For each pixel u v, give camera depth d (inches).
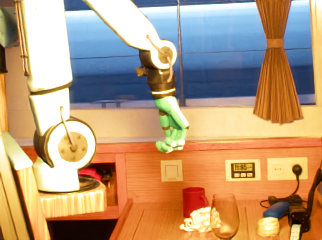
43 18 65.21
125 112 129.20
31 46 65.84
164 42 71.27
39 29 65.34
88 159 67.59
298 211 98.45
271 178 115.79
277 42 118.13
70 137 65.89
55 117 66.34
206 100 171.40
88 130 67.35
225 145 115.21
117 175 117.38
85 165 67.90
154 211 112.51
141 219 108.60
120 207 118.02
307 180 115.54
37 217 61.95
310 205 102.83
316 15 118.95
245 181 116.34
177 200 117.62
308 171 115.34
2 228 61.28
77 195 66.67
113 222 155.21
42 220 62.10
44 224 62.18
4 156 60.69
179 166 116.55
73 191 67.36
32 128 134.02
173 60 71.85
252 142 114.81
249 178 115.91
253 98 170.45
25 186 61.37
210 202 116.06
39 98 66.28
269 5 118.98
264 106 120.82
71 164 66.73
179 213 110.76
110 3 68.41
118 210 118.16
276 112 121.05
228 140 115.27
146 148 116.27
